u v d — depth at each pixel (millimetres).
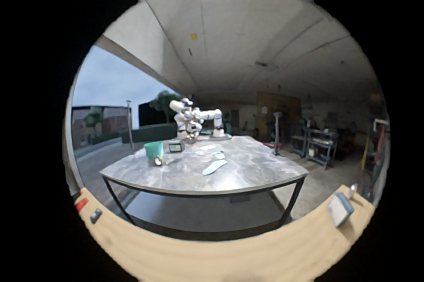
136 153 824
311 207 712
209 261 70
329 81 1612
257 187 395
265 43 999
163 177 449
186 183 418
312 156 1783
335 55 507
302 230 97
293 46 967
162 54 967
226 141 1313
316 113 5068
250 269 52
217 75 2443
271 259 62
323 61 939
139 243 58
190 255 77
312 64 1273
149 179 408
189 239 550
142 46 538
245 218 636
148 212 568
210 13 432
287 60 1518
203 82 2897
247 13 426
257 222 578
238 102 7983
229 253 88
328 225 70
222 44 1120
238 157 739
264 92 4551
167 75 1613
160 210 641
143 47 567
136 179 379
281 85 3301
